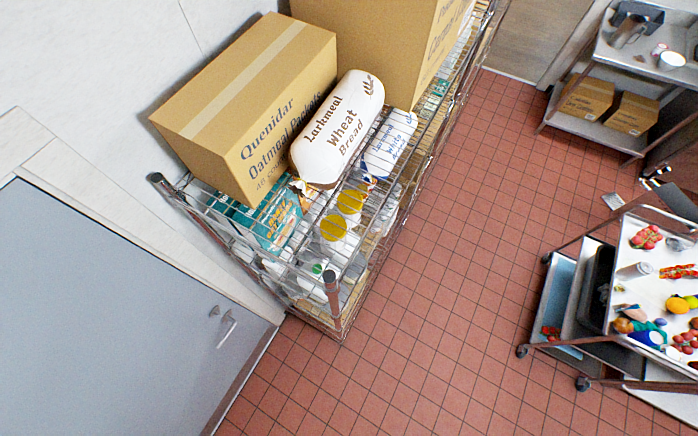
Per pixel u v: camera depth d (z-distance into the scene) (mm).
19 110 429
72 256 601
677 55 2173
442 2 600
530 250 2532
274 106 581
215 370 1545
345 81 707
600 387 2078
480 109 3263
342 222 952
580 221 2648
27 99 436
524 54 3666
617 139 2781
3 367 577
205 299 1139
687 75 2167
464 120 3194
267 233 865
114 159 589
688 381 1900
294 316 2311
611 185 2812
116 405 942
